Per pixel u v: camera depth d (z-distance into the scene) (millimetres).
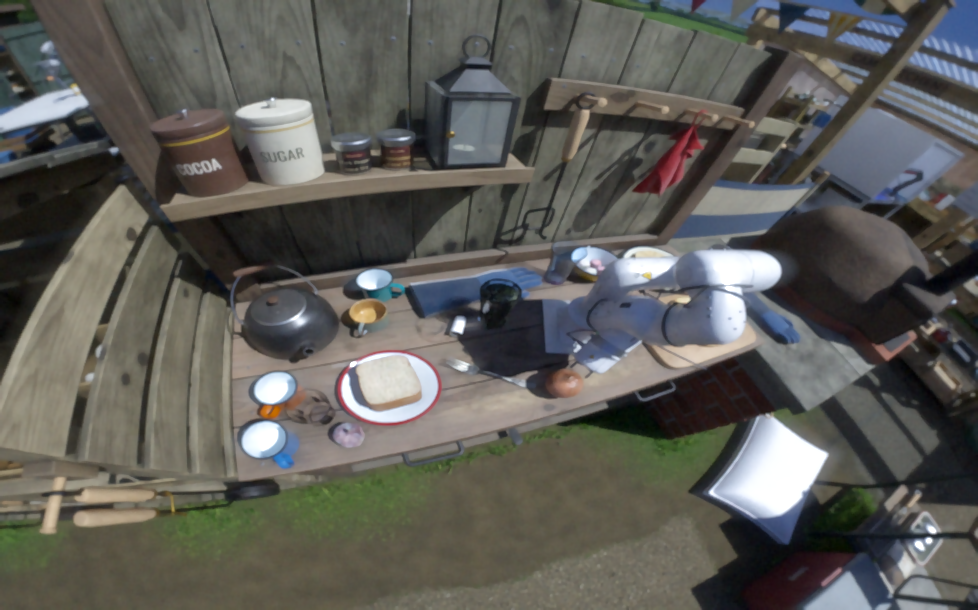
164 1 242
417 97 491
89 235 361
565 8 398
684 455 1437
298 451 560
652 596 987
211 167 384
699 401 1256
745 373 1033
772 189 1269
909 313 831
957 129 2121
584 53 481
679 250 1258
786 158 3530
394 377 636
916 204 2787
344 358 709
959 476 900
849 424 1609
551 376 677
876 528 958
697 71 552
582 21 423
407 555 1047
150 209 521
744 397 1048
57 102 2042
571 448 1426
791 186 1298
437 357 740
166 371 484
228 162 399
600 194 851
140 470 359
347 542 1050
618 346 623
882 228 914
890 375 1917
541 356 772
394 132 474
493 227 857
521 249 947
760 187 1225
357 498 1176
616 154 731
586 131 649
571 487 1302
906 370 1971
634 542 1148
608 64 509
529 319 842
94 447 285
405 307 823
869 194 2409
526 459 1374
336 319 736
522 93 533
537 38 439
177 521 971
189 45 302
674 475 1366
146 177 421
